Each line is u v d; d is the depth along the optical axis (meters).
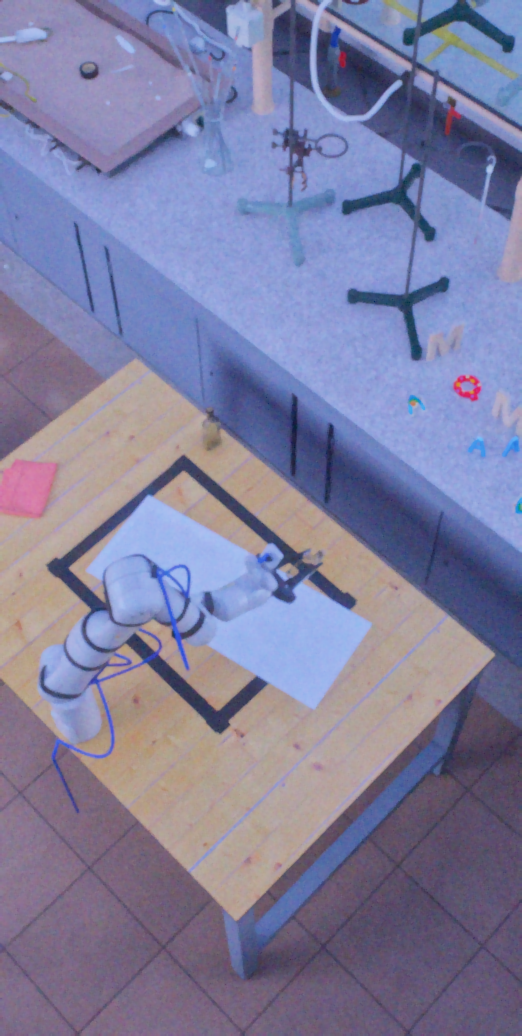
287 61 3.865
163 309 3.482
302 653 2.803
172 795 2.632
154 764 2.668
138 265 3.356
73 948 3.215
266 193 3.425
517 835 3.362
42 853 3.346
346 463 3.251
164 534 2.970
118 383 3.211
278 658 2.797
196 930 3.237
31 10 3.762
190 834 2.588
